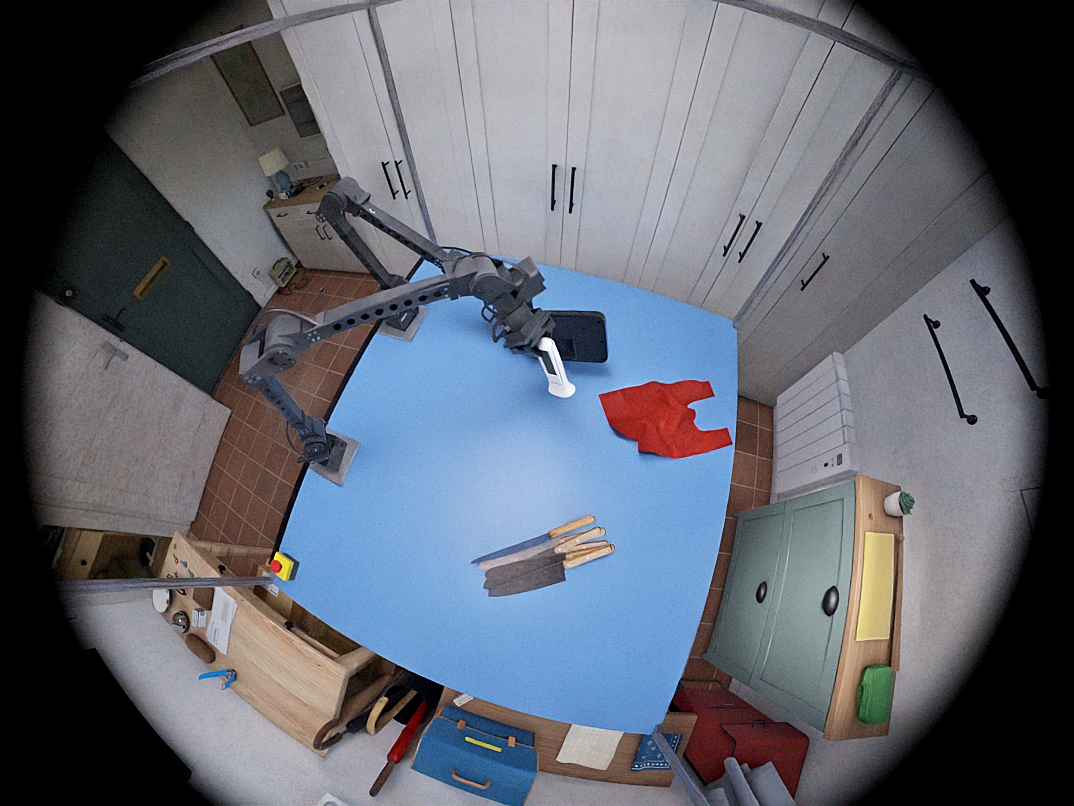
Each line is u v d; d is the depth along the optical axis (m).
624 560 0.800
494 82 0.694
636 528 0.834
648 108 0.666
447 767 0.557
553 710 0.621
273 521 1.524
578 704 0.628
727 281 1.148
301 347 0.490
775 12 0.261
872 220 0.613
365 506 0.860
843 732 0.392
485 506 0.867
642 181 0.912
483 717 0.822
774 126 0.550
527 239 1.322
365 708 0.822
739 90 0.513
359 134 0.916
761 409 1.794
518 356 1.052
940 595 0.419
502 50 0.591
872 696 0.392
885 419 0.829
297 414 0.647
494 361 1.046
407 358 1.058
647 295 1.159
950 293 0.547
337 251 2.045
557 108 0.742
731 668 0.948
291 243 2.031
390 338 1.094
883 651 0.469
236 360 2.021
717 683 1.150
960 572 0.388
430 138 0.925
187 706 0.394
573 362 1.041
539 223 1.224
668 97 0.613
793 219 0.780
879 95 0.284
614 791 0.651
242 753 0.374
